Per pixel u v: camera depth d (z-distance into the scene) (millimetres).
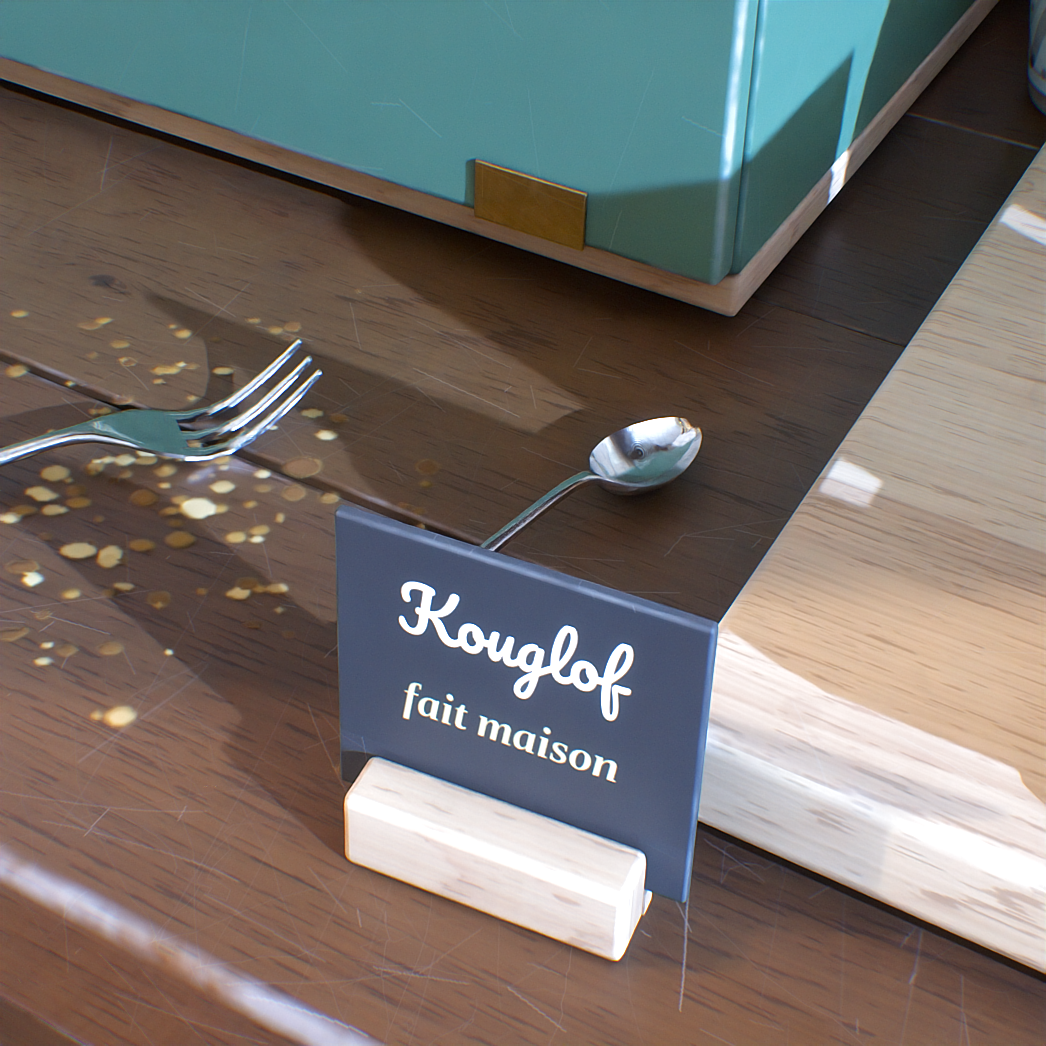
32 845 373
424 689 360
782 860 377
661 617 329
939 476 432
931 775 356
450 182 538
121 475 470
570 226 522
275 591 436
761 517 467
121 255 555
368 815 362
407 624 354
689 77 485
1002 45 701
